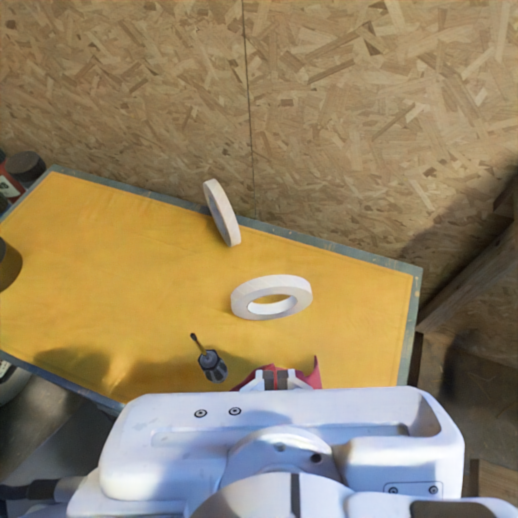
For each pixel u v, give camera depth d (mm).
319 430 182
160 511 148
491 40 392
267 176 736
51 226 681
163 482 152
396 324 552
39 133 919
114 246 650
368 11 414
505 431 965
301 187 726
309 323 557
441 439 156
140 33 554
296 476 116
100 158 914
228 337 548
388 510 110
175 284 601
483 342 996
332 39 456
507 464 922
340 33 446
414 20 404
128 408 206
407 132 530
